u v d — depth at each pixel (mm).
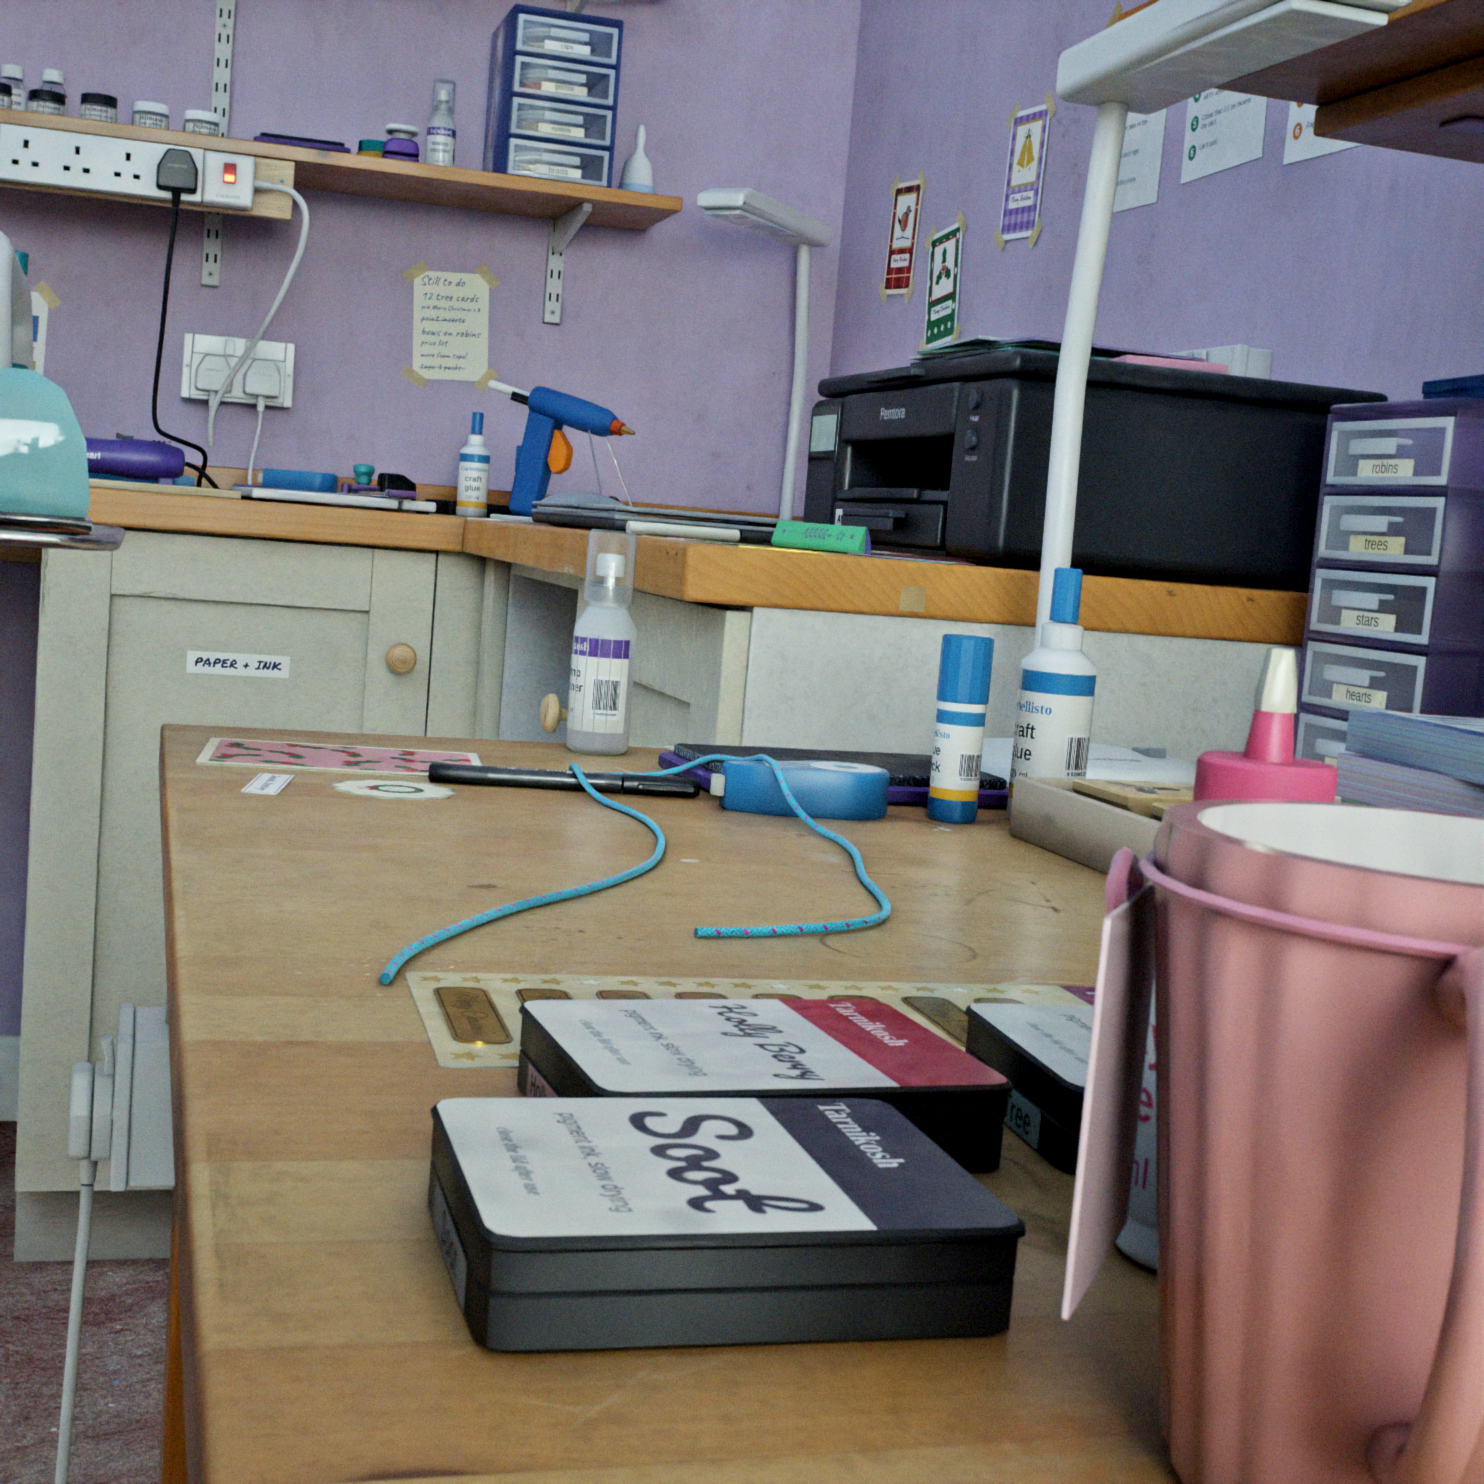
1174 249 1939
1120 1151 325
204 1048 493
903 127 2668
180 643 2136
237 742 1086
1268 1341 277
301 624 2170
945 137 2523
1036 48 2270
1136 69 1127
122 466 2358
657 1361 331
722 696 1299
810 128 2858
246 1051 494
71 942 2135
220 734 1127
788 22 2829
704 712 1330
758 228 2673
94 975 2154
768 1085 427
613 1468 292
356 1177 409
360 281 2705
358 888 714
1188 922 286
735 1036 466
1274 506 1410
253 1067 481
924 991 622
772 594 1291
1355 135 1308
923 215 2583
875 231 2753
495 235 2749
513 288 2765
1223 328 1843
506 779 1007
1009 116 2327
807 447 2918
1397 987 257
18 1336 2032
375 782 982
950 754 1009
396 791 957
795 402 2820
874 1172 374
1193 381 1381
